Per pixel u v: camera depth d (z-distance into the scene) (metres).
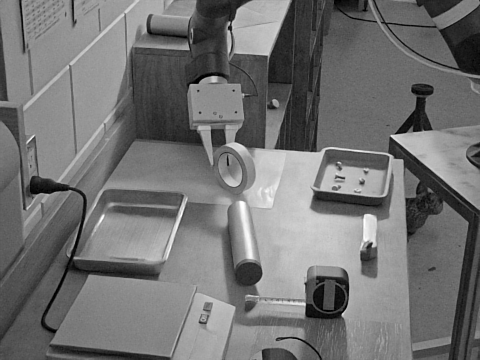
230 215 1.747
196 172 2.017
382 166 2.061
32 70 1.521
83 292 1.433
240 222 1.698
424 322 3.056
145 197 1.854
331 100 5.054
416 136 2.359
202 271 1.628
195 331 1.378
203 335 1.375
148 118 2.231
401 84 5.332
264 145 2.214
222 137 2.223
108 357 1.307
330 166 2.059
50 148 1.644
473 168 2.178
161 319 1.368
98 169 1.891
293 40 2.885
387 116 4.842
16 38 1.439
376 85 5.306
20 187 1.057
